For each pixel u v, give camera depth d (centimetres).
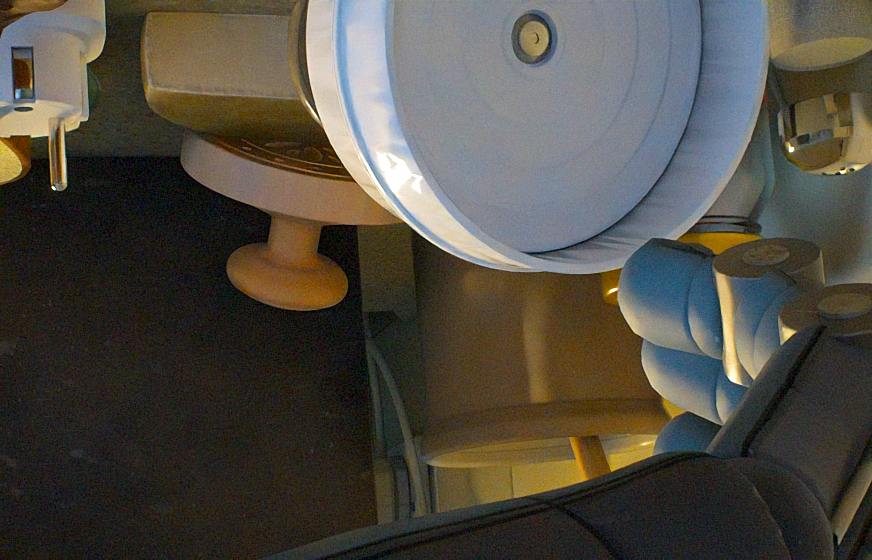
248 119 68.6
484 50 49.6
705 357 28.0
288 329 83.0
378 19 45.4
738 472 18.6
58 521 78.8
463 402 74.7
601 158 51.4
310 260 73.7
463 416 74.6
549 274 74.2
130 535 79.5
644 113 51.9
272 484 81.5
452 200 49.5
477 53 49.5
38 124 52.9
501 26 49.7
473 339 74.6
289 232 73.0
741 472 19.1
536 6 50.0
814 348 21.6
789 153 57.4
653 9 51.7
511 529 17.6
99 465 79.7
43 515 78.7
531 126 50.3
